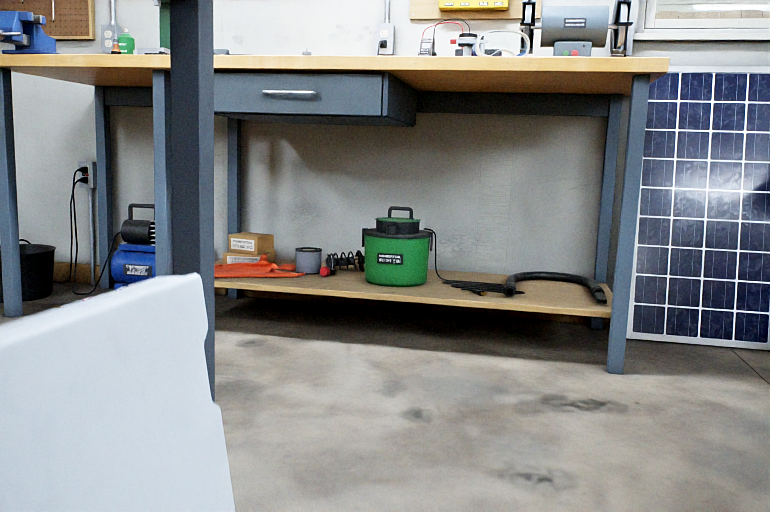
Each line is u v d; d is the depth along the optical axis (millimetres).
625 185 1951
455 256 2740
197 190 763
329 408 1677
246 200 2891
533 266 2682
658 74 1891
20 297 2468
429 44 2240
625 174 1948
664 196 2438
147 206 2816
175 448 469
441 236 2740
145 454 434
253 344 2212
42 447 347
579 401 1788
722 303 2384
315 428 1552
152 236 2823
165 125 2221
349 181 2786
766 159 2377
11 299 2436
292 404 1695
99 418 392
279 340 2270
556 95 2501
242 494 1241
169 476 459
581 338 2435
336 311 2720
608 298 2264
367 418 1622
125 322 425
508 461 1417
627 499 1273
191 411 494
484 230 2701
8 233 2399
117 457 406
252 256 2621
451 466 1384
